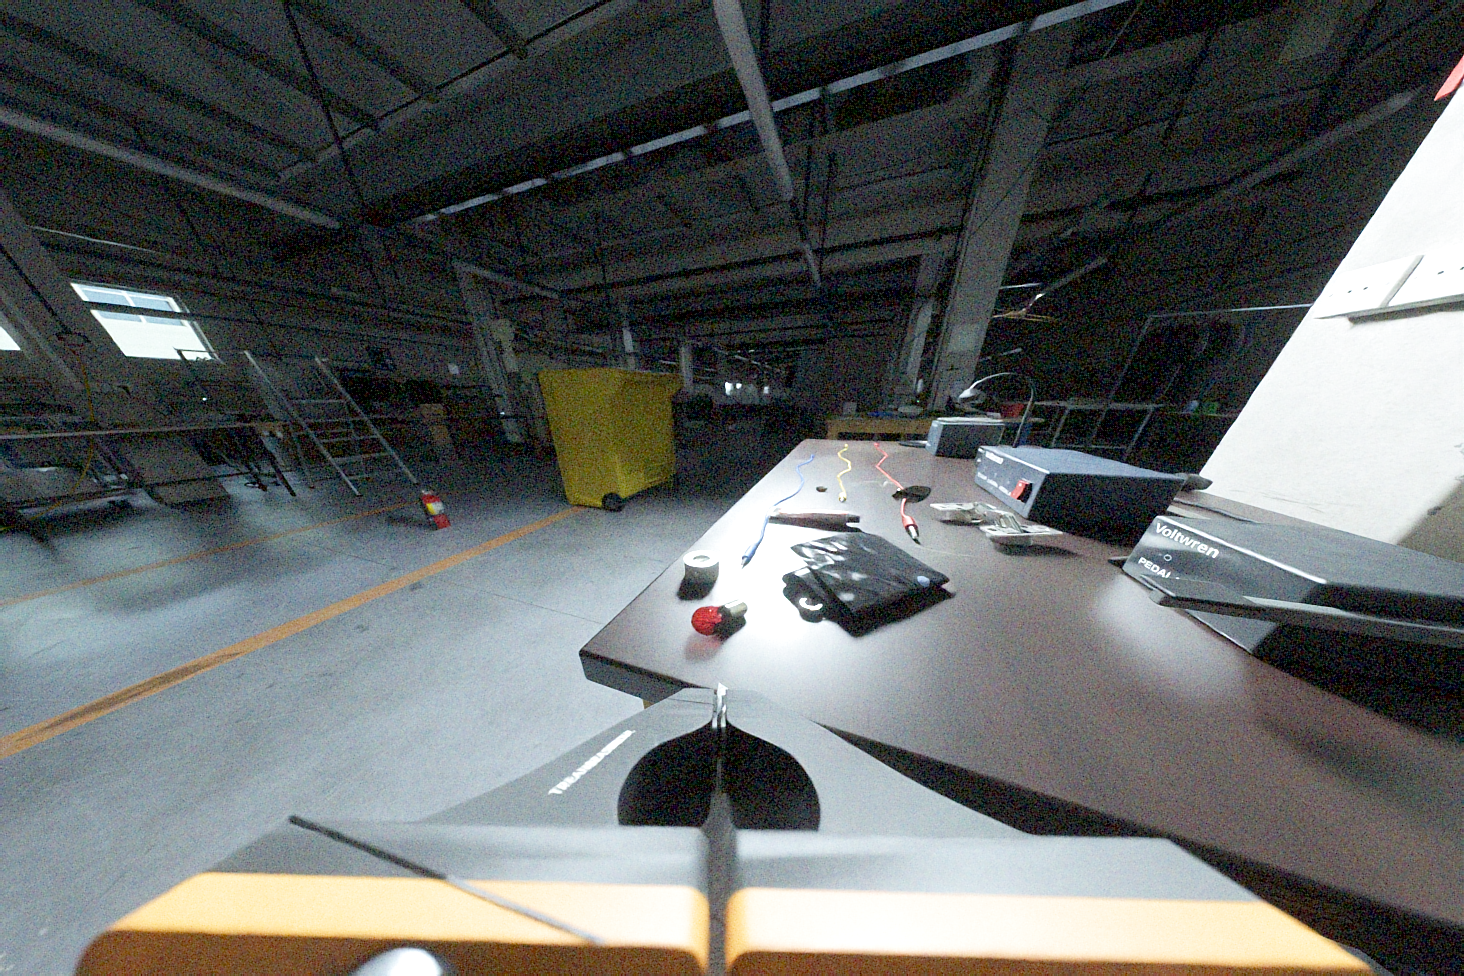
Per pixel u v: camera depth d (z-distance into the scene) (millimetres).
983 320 3125
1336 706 172
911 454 903
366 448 5195
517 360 4829
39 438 2084
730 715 74
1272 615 181
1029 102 2512
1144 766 146
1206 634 224
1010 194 2738
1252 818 128
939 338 3341
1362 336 541
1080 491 395
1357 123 2002
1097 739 158
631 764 55
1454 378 452
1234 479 686
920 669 199
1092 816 130
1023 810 141
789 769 58
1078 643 218
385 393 3824
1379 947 112
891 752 155
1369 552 209
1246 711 170
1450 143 484
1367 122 1977
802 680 193
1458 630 159
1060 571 305
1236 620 214
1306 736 158
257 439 2854
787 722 71
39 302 2341
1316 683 186
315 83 2765
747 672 199
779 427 7415
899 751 154
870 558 290
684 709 77
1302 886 112
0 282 2228
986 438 814
